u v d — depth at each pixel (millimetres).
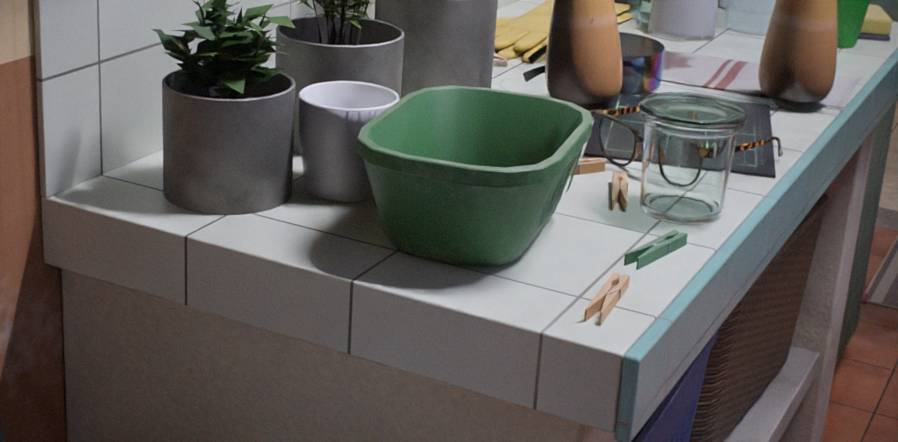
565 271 1047
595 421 944
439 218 1021
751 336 1675
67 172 1161
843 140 1476
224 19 1131
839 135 1447
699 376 1444
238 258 1060
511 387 970
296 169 1238
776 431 1784
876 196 2577
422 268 1041
